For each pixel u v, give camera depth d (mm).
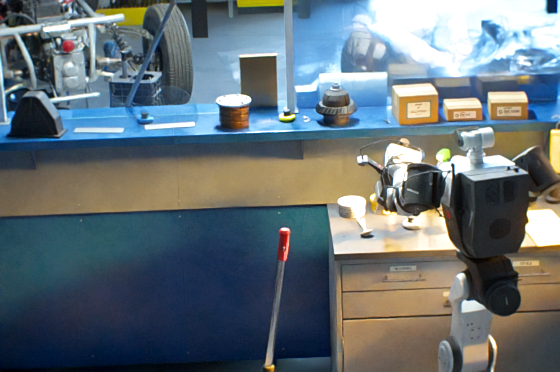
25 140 5867
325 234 6201
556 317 5637
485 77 6082
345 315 5605
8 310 6288
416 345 5663
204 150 6023
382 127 5884
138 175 6055
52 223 6144
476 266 4985
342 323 5631
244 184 6084
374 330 5633
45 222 6141
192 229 6174
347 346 5655
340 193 6112
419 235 5627
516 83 6103
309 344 6393
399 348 5666
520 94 5985
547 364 5713
